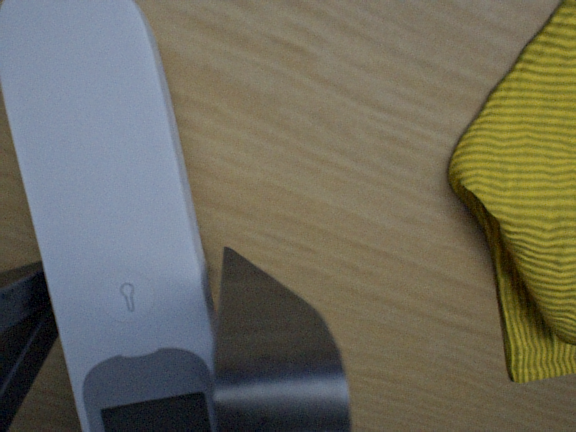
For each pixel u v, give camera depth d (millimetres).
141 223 119
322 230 157
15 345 119
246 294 101
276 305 94
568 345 174
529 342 173
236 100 142
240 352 75
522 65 141
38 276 122
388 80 143
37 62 114
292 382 70
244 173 149
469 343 176
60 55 114
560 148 143
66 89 115
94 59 114
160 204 119
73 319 122
